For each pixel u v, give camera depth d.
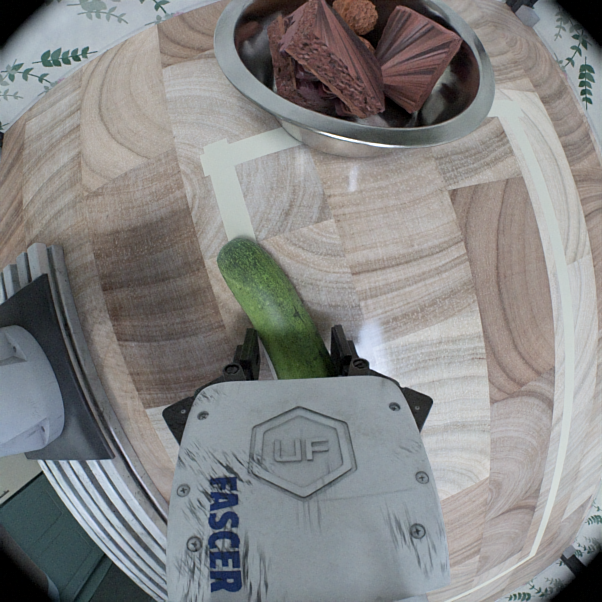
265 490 0.071
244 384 0.119
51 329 0.169
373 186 0.210
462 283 0.217
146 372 0.220
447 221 0.212
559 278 0.218
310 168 0.208
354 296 0.217
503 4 0.182
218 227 0.211
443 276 0.216
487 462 0.234
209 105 0.201
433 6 0.119
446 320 0.219
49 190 0.203
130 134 0.202
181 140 0.204
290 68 0.150
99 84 0.194
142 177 0.206
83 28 0.137
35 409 0.142
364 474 0.076
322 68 0.124
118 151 0.203
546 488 0.245
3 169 0.197
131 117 0.200
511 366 0.224
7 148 0.194
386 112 0.203
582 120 0.200
